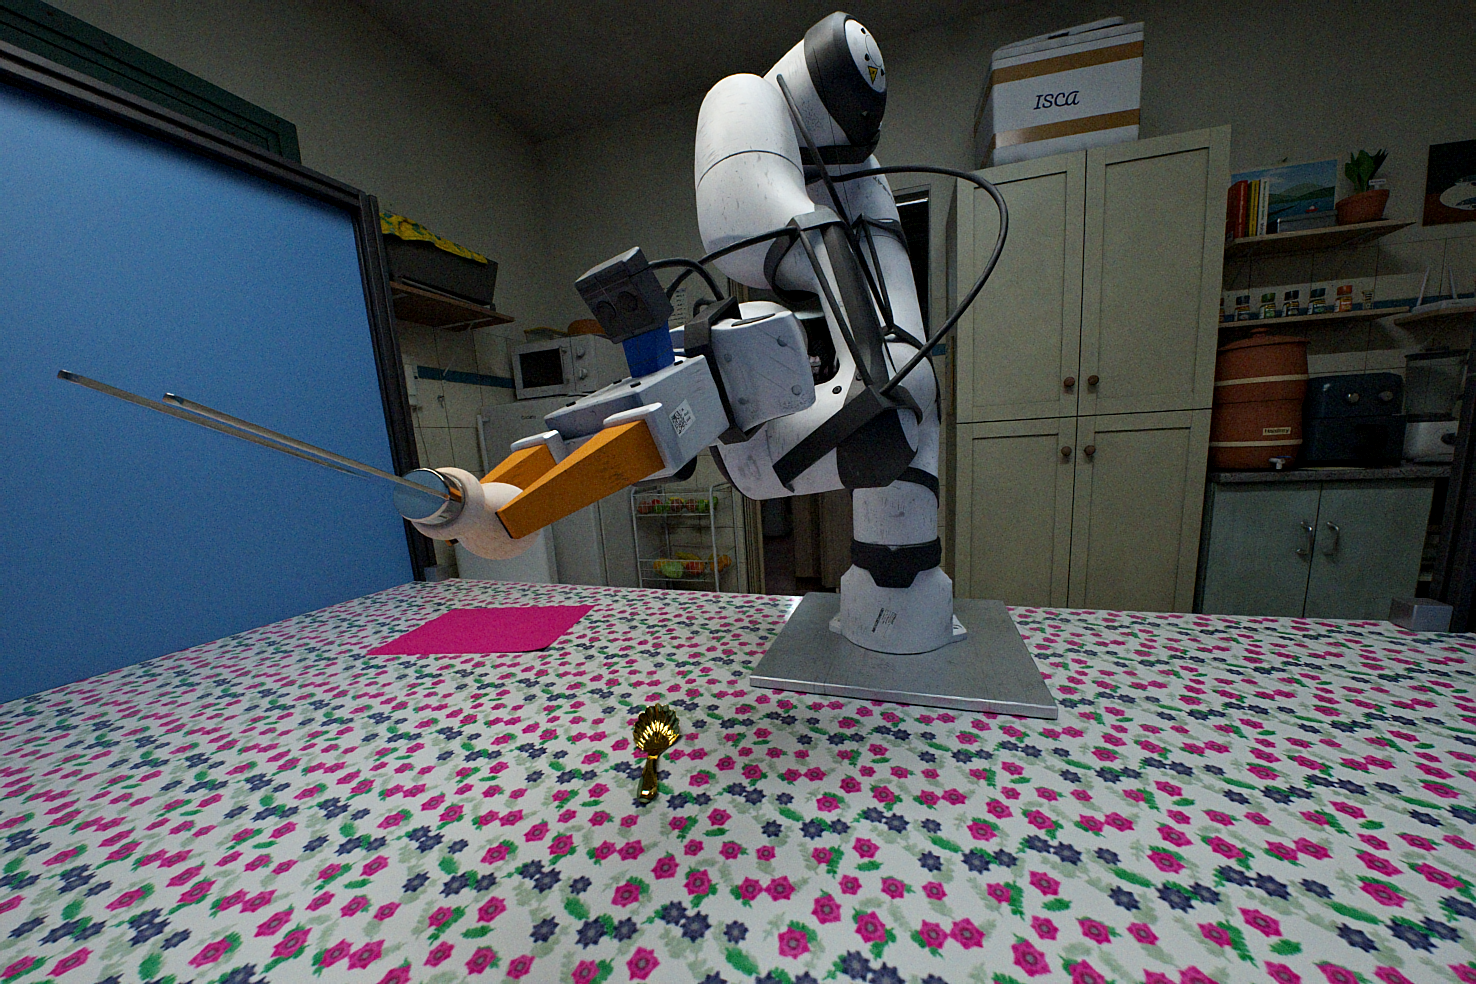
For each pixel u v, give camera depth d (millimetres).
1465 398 555
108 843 367
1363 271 1667
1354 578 1515
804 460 389
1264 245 1649
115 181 711
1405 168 1584
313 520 975
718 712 522
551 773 436
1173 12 1697
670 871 326
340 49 1619
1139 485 1638
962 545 1840
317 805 406
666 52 1991
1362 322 1693
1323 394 1523
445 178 2024
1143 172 1481
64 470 670
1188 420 1557
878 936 273
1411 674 492
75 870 340
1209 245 1458
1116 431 1630
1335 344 1720
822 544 2972
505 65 1998
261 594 893
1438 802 327
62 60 1041
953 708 499
